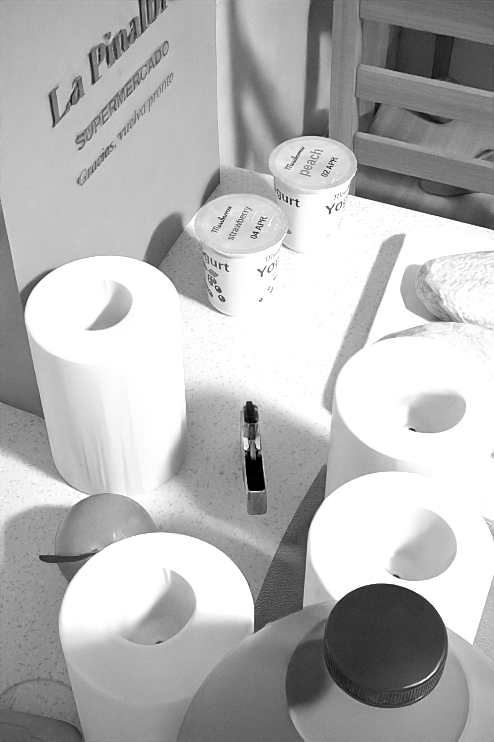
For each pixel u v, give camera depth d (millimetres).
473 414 625
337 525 575
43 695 659
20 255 697
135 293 694
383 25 1756
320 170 877
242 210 844
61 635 536
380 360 653
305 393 819
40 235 714
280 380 828
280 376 830
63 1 653
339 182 867
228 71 1603
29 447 785
